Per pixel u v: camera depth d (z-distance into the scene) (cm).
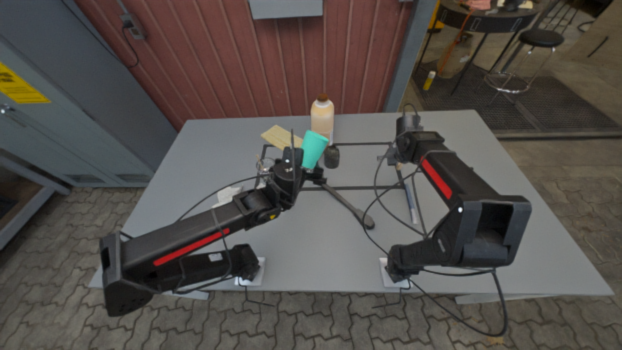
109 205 174.4
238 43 120.6
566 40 305.9
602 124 197.2
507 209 28.0
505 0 178.1
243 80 139.6
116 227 161.5
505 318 32.1
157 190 87.5
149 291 32.4
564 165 172.6
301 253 68.4
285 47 121.5
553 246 65.2
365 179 84.9
